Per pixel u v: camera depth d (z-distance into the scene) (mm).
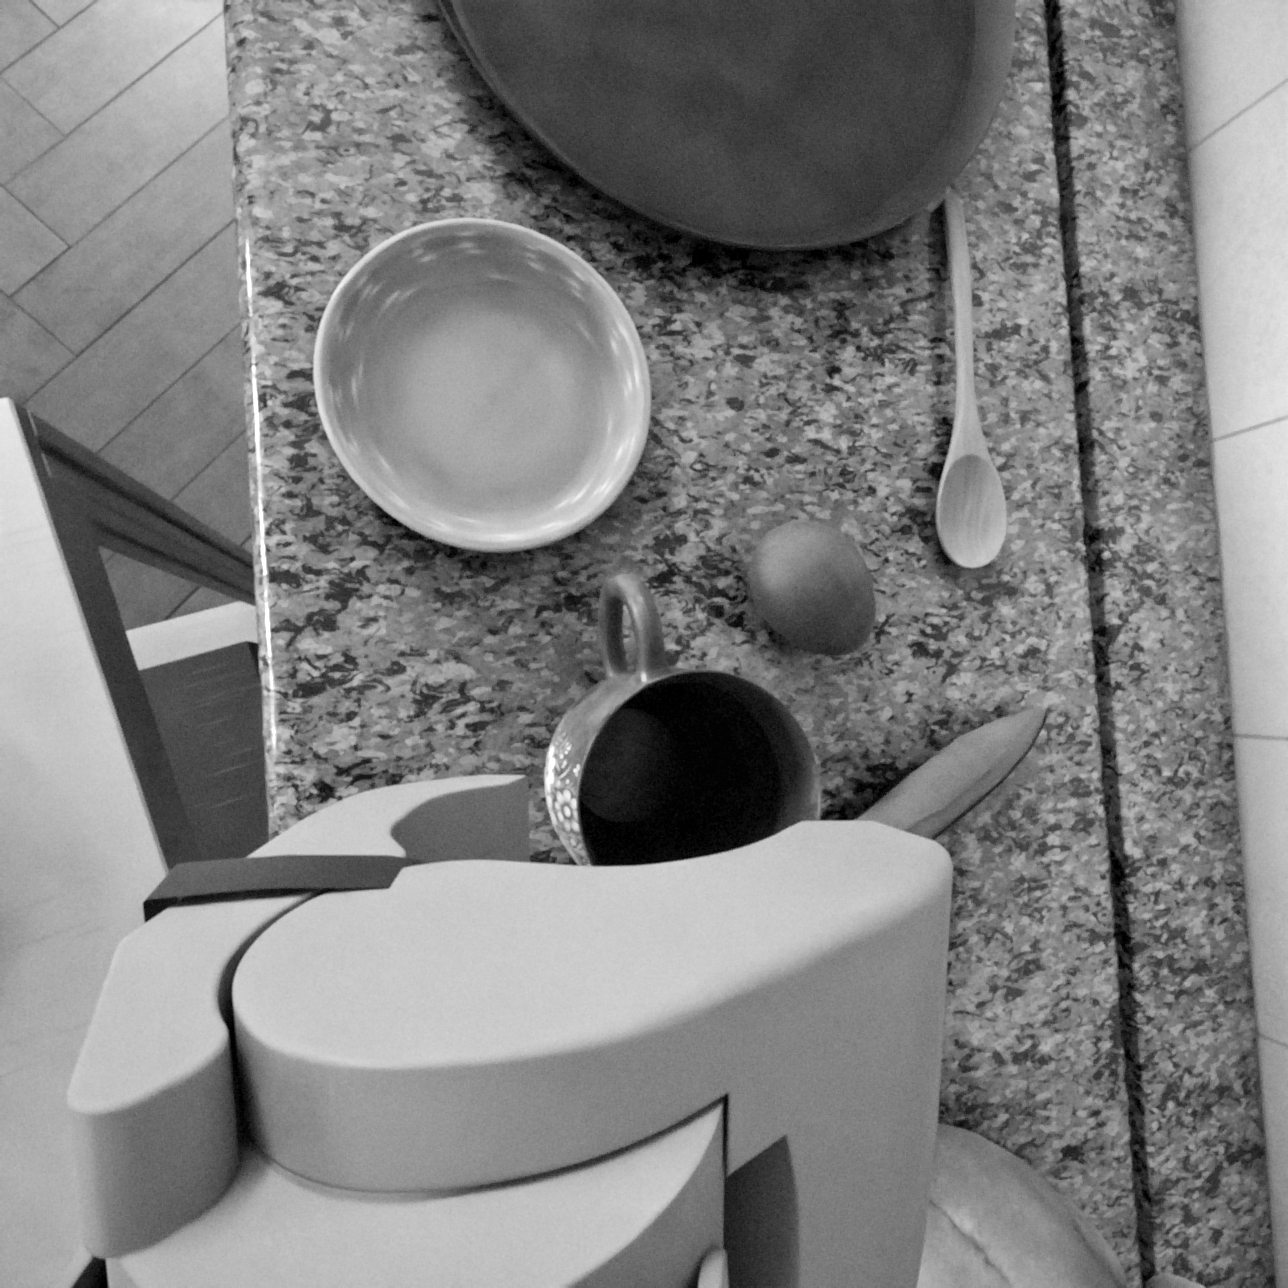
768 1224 86
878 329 415
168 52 1158
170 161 1154
